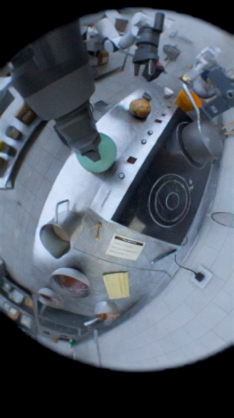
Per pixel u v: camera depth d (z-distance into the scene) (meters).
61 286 0.209
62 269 0.219
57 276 0.223
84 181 0.293
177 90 0.440
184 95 0.292
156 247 0.390
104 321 0.288
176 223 0.328
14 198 0.693
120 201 0.261
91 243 0.301
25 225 0.759
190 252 0.396
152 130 0.309
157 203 0.298
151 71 0.177
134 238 0.355
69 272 0.217
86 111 0.089
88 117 0.095
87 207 0.298
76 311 0.234
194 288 0.246
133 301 0.362
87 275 0.288
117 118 0.321
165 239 0.314
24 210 0.766
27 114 0.485
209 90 0.329
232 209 0.317
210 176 0.514
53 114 0.061
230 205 0.335
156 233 0.300
